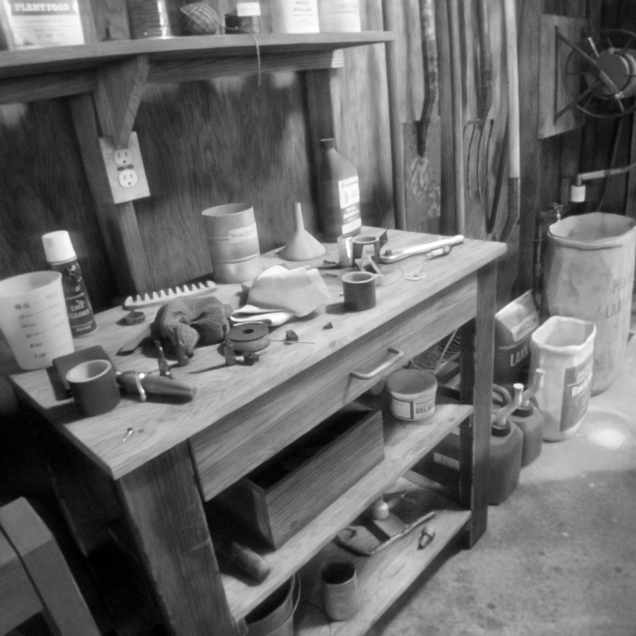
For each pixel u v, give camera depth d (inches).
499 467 58.30
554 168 101.17
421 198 61.66
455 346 75.22
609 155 99.91
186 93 44.19
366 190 63.32
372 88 60.18
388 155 64.81
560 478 63.47
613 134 97.94
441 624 47.93
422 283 37.91
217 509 39.27
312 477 36.20
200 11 33.54
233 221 40.16
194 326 32.82
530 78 82.77
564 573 51.18
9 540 19.80
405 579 46.64
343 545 50.61
